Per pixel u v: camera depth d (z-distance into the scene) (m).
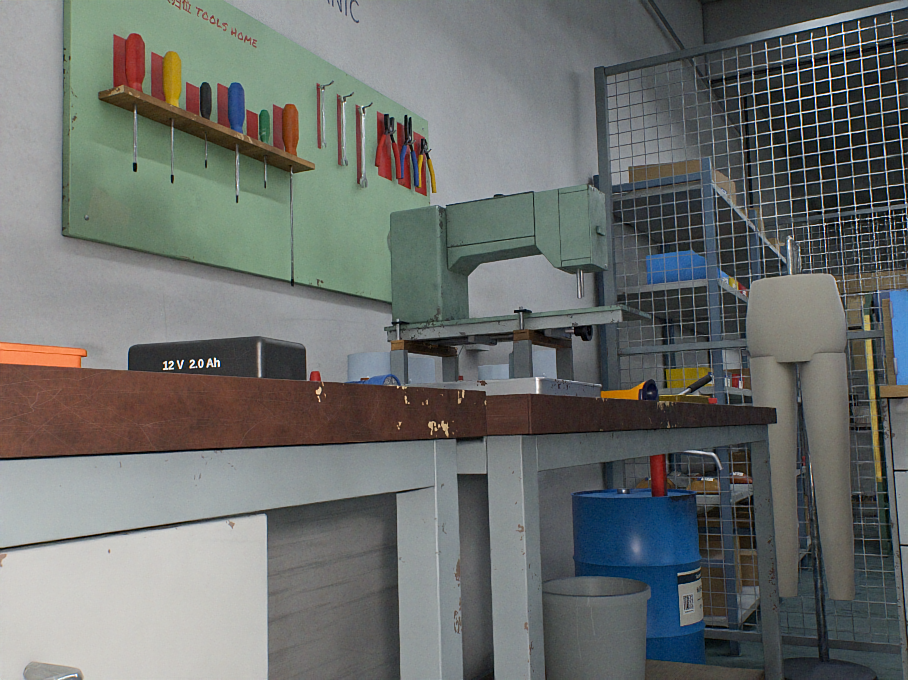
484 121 2.692
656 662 2.342
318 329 1.878
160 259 1.500
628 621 1.916
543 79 3.159
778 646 2.194
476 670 2.395
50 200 1.319
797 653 3.175
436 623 0.736
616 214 3.741
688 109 5.229
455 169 2.497
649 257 3.507
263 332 1.721
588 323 1.549
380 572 2.020
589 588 2.137
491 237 1.700
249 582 0.539
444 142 2.450
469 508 2.426
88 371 0.420
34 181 1.297
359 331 2.014
